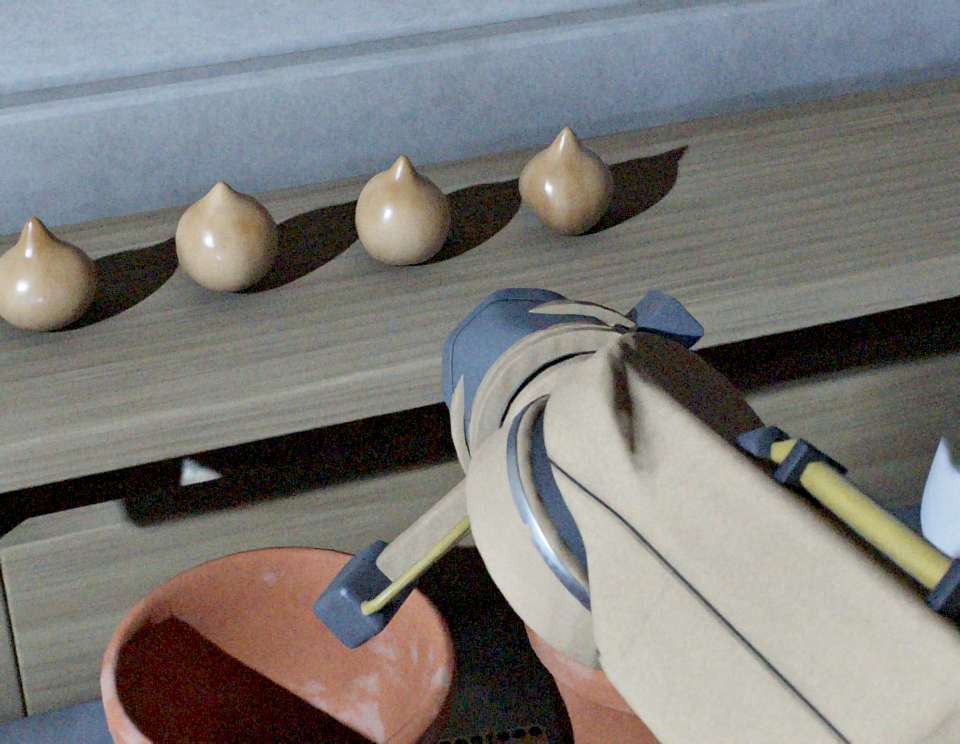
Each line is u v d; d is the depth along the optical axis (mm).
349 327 751
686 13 895
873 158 873
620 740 789
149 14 889
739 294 773
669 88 913
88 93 818
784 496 337
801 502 336
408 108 868
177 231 756
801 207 834
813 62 934
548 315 517
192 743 803
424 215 770
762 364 949
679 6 899
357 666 811
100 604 860
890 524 319
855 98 926
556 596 384
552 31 876
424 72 861
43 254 728
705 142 886
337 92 851
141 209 849
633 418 378
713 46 909
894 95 929
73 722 877
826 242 809
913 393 972
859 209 833
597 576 368
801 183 853
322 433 960
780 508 335
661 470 367
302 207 832
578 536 381
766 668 318
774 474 346
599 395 378
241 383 718
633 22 887
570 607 384
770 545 332
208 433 712
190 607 789
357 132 866
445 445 890
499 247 804
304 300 768
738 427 405
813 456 344
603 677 761
